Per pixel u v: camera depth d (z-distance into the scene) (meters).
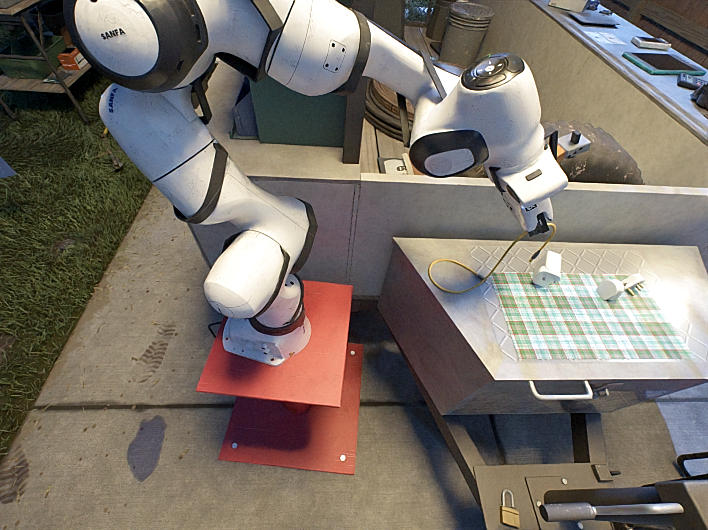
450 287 0.758
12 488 1.101
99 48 0.290
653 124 1.141
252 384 0.743
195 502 1.115
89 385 1.318
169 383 1.347
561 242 0.879
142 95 0.376
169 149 0.399
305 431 1.264
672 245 0.961
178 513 1.094
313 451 1.225
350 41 0.372
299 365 0.778
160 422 1.256
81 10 0.276
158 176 0.415
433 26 2.756
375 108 1.820
